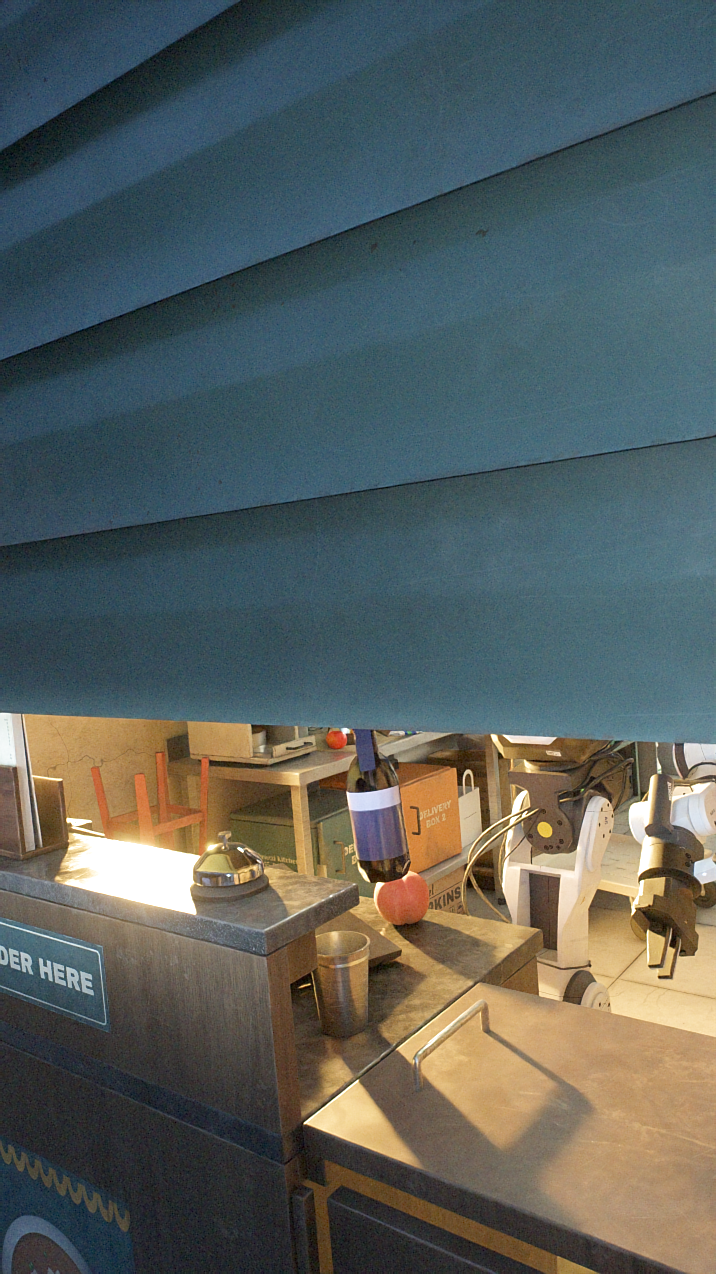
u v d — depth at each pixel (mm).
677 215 435
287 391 588
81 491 731
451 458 520
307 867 2906
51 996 1080
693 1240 694
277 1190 878
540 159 471
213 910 920
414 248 524
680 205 435
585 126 444
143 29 610
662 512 464
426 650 559
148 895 982
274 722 634
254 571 637
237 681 660
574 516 492
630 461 471
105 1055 1027
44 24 668
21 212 724
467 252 504
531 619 512
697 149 427
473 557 530
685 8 416
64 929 1050
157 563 698
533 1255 1270
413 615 558
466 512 532
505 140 472
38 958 1088
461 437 517
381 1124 873
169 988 945
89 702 763
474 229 500
